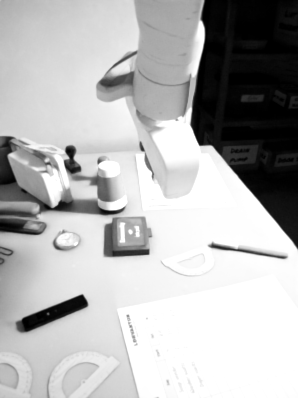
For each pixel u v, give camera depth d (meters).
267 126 2.476
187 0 0.274
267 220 0.740
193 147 0.414
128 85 0.411
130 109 0.522
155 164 0.457
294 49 1.890
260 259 0.635
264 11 2.035
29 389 0.420
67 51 0.887
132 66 0.430
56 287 0.570
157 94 0.381
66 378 0.436
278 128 2.503
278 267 0.617
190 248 0.660
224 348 0.476
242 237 0.690
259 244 0.672
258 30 2.092
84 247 0.658
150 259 0.633
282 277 0.596
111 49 0.906
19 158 0.759
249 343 0.483
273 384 0.429
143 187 0.849
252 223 0.731
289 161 2.217
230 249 0.659
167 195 0.439
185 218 0.743
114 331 0.500
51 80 0.919
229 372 0.445
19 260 0.623
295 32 1.859
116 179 0.714
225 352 0.471
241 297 0.556
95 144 1.044
